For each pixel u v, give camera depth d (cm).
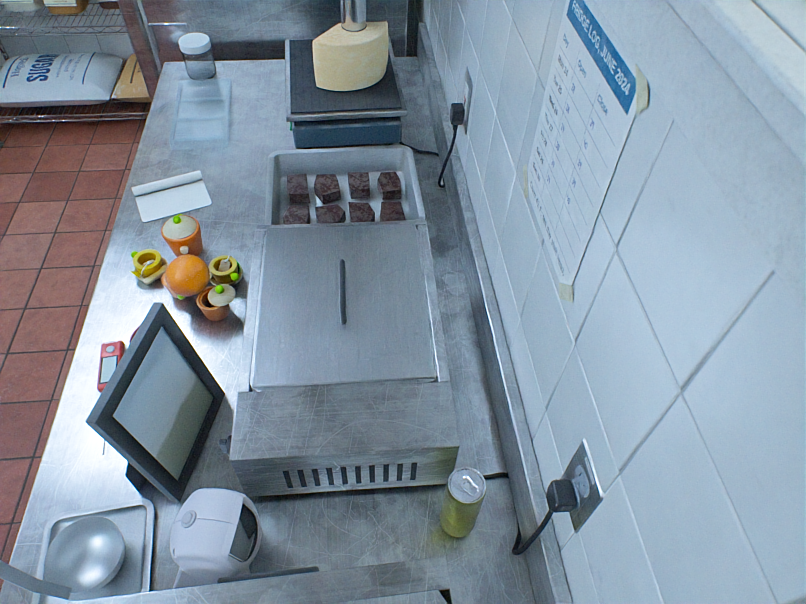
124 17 164.2
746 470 38.4
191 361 90.0
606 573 62.0
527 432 86.8
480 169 109.9
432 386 86.1
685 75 41.0
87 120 301.4
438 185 133.8
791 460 34.3
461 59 121.7
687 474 45.5
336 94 139.6
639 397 52.5
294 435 80.5
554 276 72.9
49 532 84.3
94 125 298.6
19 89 270.8
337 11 168.4
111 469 91.7
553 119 69.6
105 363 101.8
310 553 84.6
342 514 88.3
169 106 154.5
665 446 48.5
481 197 110.4
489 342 100.3
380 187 131.9
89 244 245.9
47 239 247.0
